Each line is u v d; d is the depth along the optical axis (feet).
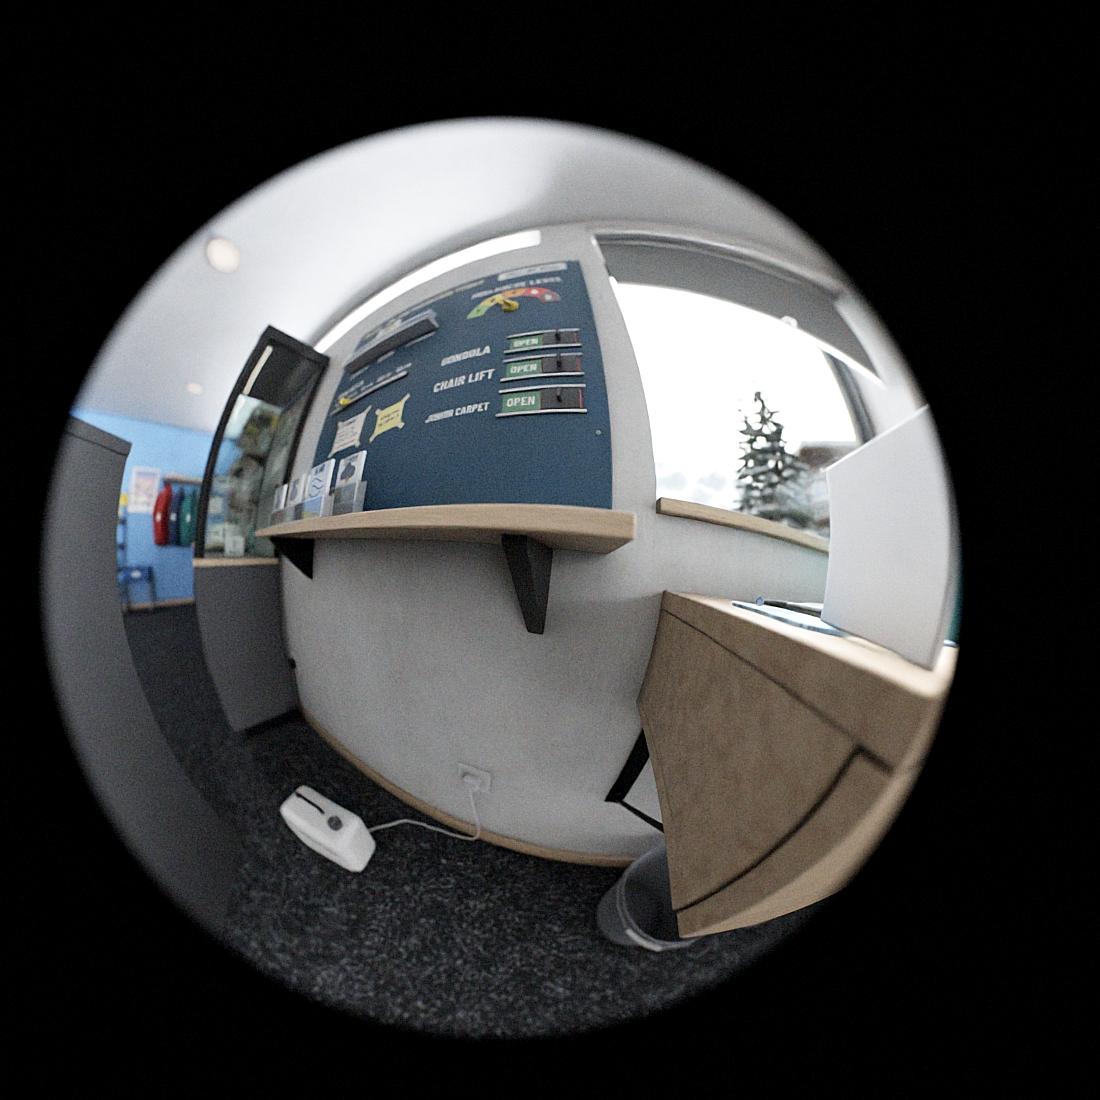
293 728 2.216
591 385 0.947
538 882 0.897
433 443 1.306
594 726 1.090
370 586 1.605
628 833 0.967
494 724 1.306
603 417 0.951
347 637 1.775
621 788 1.001
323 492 1.052
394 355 1.461
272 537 1.470
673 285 0.635
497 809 1.361
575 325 0.908
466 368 1.200
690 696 0.494
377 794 1.741
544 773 1.204
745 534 0.755
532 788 1.240
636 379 0.879
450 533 0.793
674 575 0.929
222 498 5.463
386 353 1.507
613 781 1.041
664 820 0.311
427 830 1.432
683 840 0.198
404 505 1.400
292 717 2.383
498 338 1.102
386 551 1.524
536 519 0.534
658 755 0.546
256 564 1.982
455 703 1.395
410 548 1.442
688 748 0.396
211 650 1.307
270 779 1.207
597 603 1.073
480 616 1.292
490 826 1.411
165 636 1.902
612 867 0.932
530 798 1.250
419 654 1.468
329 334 2.388
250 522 3.076
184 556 3.957
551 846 1.205
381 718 1.711
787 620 0.248
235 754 1.170
